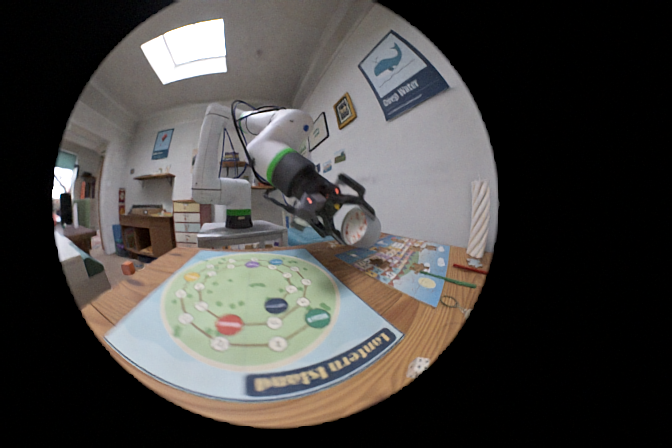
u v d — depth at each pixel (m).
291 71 1.100
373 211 0.169
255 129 0.445
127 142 1.087
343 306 0.115
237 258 0.291
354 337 0.062
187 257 0.260
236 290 0.164
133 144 1.219
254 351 0.062
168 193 1.459
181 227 1.150
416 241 0.235
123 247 0.893
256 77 1.205
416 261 0.144
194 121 1.517
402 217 0.396
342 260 0.252
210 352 0.050
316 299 0.140
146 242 1.180
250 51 0.748
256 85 1.369
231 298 0.143
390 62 0.190
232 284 0.179
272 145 0.260
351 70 0.485
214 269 0.223
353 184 0.180
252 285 0.182
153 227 1.045
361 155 0.656
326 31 0.398
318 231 0.258
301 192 0.233
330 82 0.768
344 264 0.238
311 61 0.882
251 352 0.060
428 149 0.224
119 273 0.532
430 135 0.195
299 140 0.302
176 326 0.066
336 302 0.126
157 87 0.791
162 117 1.363
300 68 1.032
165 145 1.420
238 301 0.138
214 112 0.432
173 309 0.089
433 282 0.066
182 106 1.429
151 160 1.362
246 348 0.064
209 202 0.501
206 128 0.435
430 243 0.181
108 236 0.759
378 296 0.111
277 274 0.221
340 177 0.192
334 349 0.055
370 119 0.513
